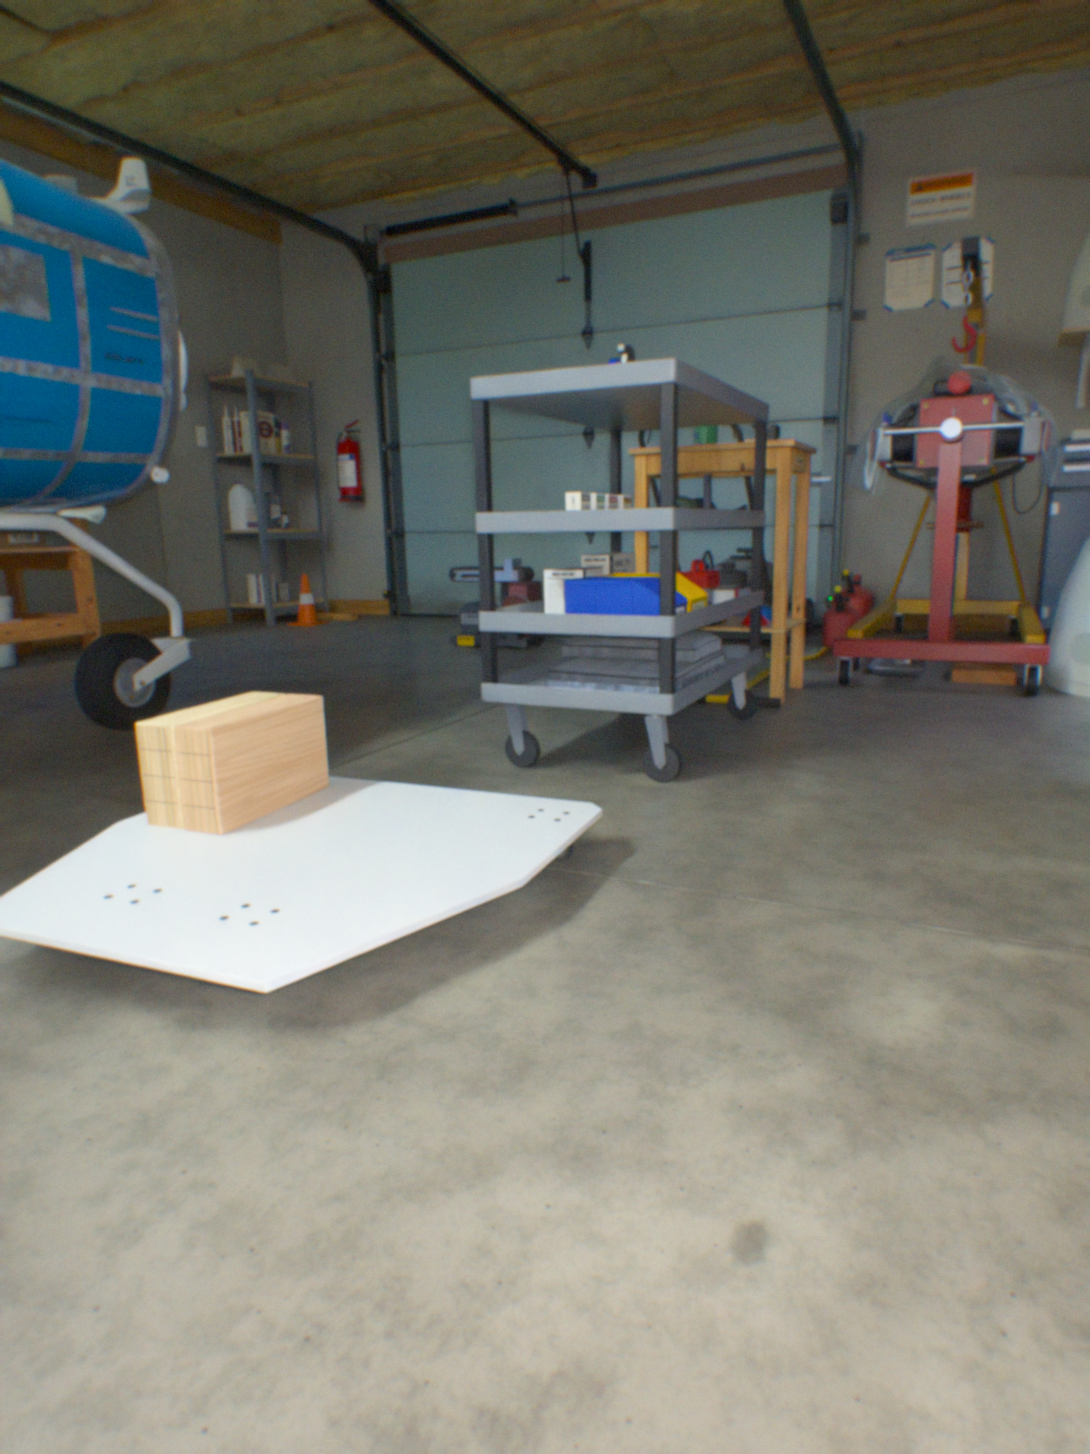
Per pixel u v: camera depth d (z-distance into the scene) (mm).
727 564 4325
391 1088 936
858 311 4590
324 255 5851
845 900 1379
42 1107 916
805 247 4595
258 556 6033
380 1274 702
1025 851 1567
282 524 5794
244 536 5883
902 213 4427
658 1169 811
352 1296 682
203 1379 618
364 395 5929
